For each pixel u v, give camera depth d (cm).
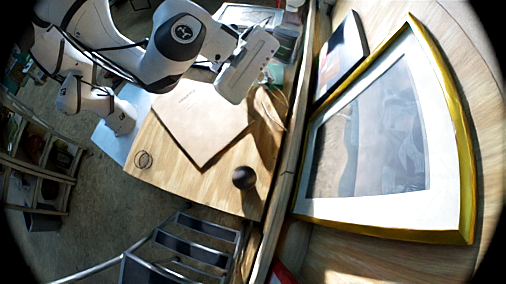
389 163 12.5
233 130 50.2
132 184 120.4
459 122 5.5
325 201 21.0
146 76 28.8
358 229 12.2
